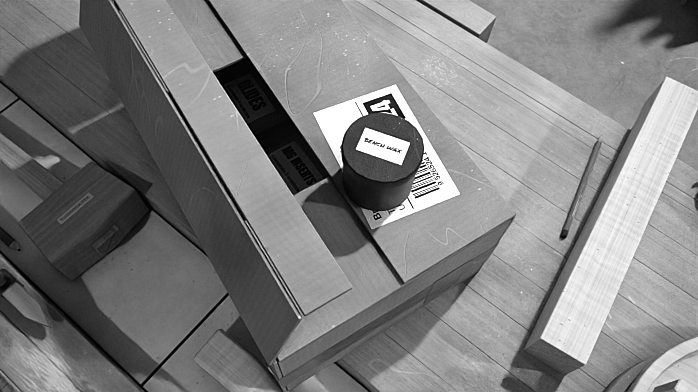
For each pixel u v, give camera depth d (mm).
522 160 822
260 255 479
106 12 609
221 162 513
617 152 834
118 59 617
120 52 607
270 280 476
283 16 705
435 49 907
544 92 877
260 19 701
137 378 707
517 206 790
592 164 816
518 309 725
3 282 686
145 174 790
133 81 600
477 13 944
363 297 557
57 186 776
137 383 717
